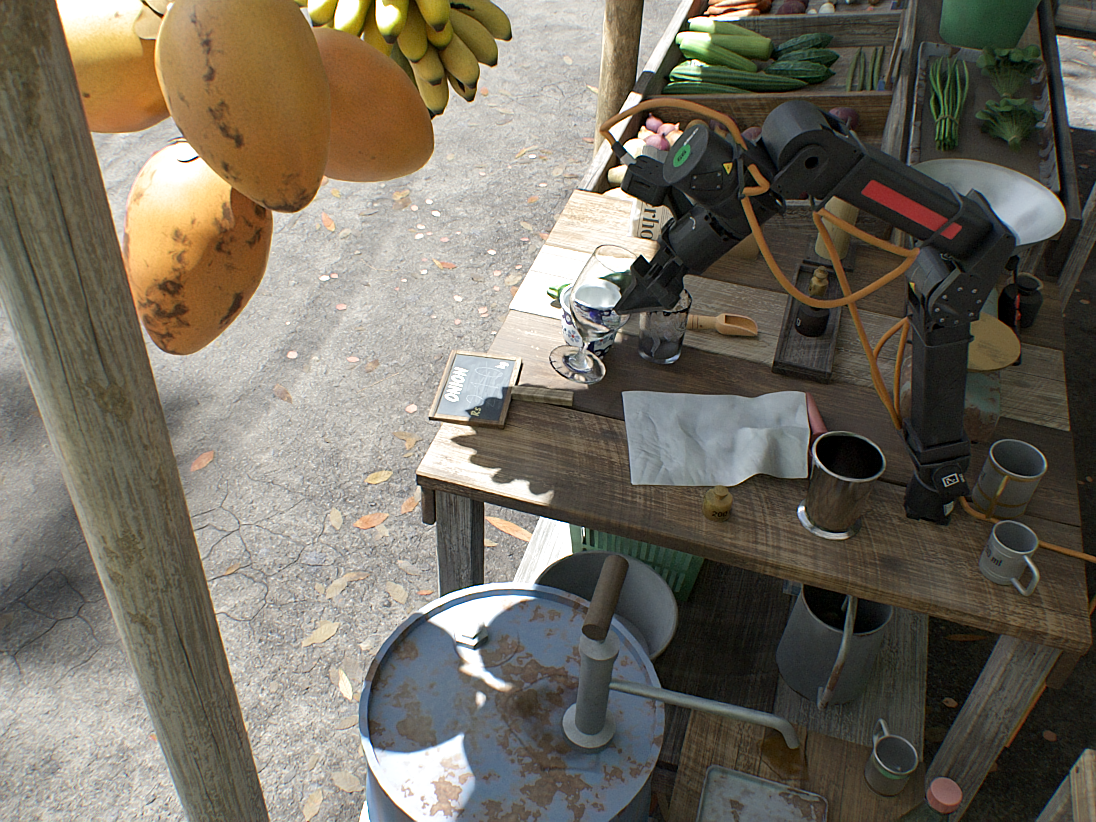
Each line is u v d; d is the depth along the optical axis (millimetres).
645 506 1377
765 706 1815
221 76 705
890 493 1416
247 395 2722
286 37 720
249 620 2210
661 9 4732
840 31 2569
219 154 728
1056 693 2171
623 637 1301
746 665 1875
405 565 2335
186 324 869
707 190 1009
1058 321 1722
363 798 1934
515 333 1632
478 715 1222
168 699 962
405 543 2384
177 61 720
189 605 900
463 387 1523
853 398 1556
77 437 748
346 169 910
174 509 837
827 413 1529
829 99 2215
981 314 1497
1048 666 1312
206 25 709
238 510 2433
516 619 1324
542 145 3764
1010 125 1905
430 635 1300
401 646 1286
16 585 2248
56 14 596
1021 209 1663
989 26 2247
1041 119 2067
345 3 1053
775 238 1865
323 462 2558
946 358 1190
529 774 1171
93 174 651
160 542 838
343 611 2238
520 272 3182
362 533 2399
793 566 1315
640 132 2263
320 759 1987
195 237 831
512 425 1479
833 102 2217
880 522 1376
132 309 728
